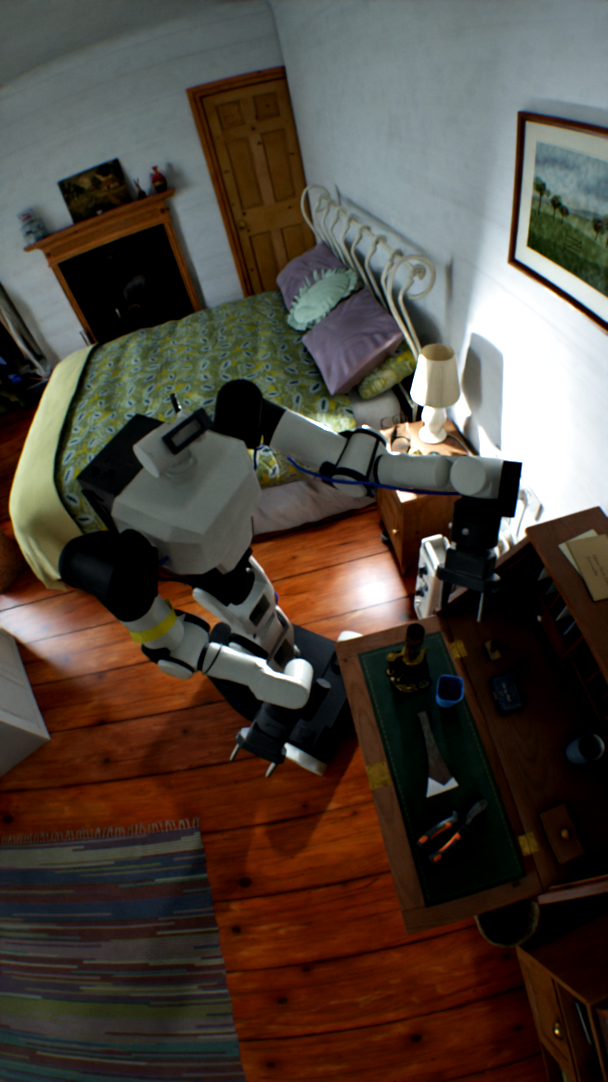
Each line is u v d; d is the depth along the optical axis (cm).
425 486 79.2
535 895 75.8
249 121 258.3
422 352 152.9
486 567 72.1
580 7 41.5
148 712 198.3
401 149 137.3
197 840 160.8
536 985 92.0
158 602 80.6
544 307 99.0
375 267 221.5
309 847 152.8
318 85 187.4
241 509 85.3
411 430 184.6
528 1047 91.9
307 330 227.4
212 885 149.4
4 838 170.1
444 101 97.6
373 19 105.3
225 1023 116.0
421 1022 106.7
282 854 152.9
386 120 137.1
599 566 88.5
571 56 51.1
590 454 100.1
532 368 114.6
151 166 272.1
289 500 226.2
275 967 127.5
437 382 150.3
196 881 150.7
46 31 130.3
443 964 118.0
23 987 127.3
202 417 69.4
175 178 283.4
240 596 112.0
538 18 51.3
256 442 91.1
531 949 99.5
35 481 198.2
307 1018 114.3
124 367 245.1
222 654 92.3
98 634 229.3
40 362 393.7
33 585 259.9
